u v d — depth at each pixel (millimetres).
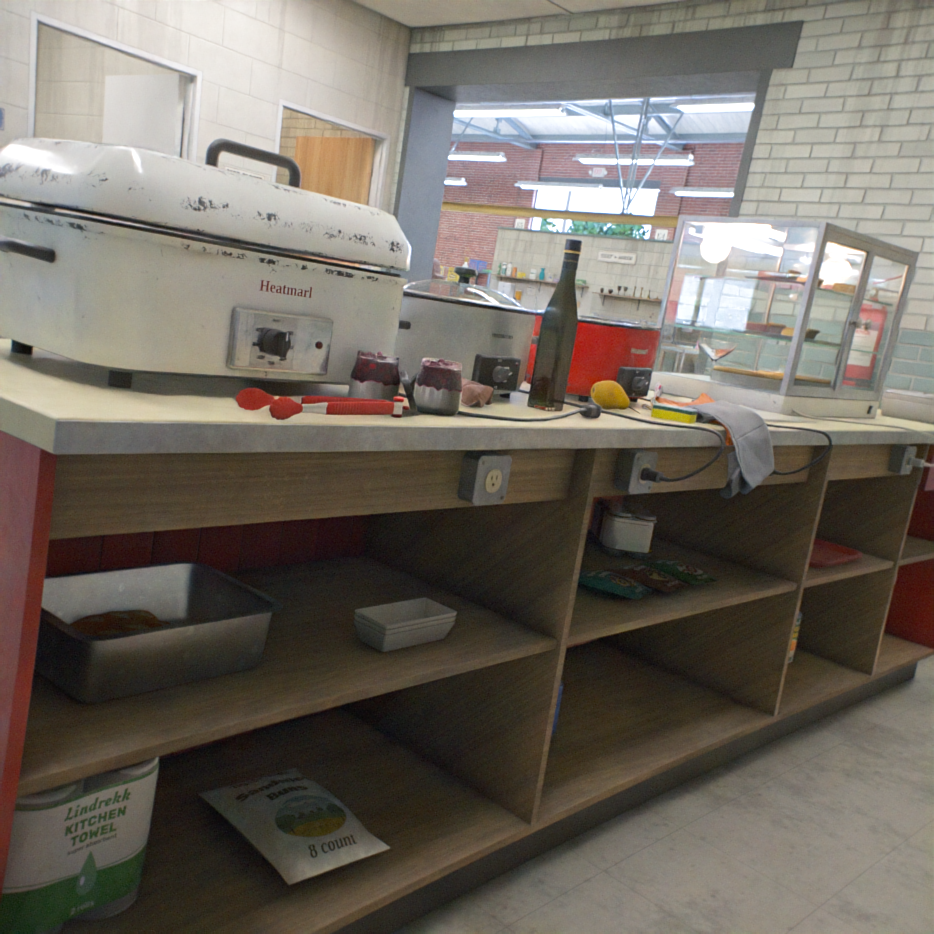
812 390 2761
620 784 2162
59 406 1091
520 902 1897
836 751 2855
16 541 1095
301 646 1644
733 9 5229
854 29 4832
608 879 2021
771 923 1983
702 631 2832
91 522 1165
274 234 1362
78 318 1255
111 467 1166
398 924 1762
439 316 1812
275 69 6085
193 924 1525
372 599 1940
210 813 1811
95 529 1170
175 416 1146
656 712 2586
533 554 1913
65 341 1277
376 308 1530
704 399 2250
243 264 1342
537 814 1942
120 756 1228
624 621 2059
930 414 3239
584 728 2411
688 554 2772
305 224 1398
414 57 6748
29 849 1394
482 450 1645
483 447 1524
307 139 7343
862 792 2627
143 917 1527
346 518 2179
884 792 2652
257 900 1596
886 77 4741
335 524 2159
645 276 16180
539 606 1906
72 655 1336
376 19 6540
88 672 1325
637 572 2328
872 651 3182
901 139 4690
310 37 6214
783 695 2874
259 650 1519
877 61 4767
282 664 1560
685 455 2141
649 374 2251
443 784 2032
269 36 6013
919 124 4647
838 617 3247
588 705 2554
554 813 1993
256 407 1288
